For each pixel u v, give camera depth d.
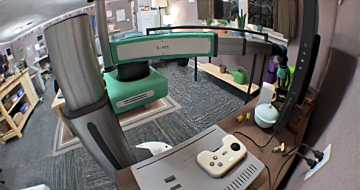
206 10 1.737
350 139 0.084
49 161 0.836
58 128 1.276
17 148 0.806
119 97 0.445
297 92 0.307
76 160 0.935
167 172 0.337
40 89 2.118
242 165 0.328
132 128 1.342
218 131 0.456
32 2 1.173
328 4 0.389
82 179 0.781
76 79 0.340
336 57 0.351
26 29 2.438
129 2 5.120
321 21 0.539
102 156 0.489
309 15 0.180
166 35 0.452
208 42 0.470
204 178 0.313
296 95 0.313
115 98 0.438
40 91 2.220
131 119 1.458
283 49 0.492
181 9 2.366
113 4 4.838
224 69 1.729
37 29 3.075
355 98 0.105
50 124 1.329
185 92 1.883
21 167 0.620
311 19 0.180
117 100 0.445
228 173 0.315
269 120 0.457
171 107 1.614
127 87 0.464
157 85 0.507
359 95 0.090
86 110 0.376
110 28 5.245
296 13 0.726
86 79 0.362
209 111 1.517
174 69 2.607
